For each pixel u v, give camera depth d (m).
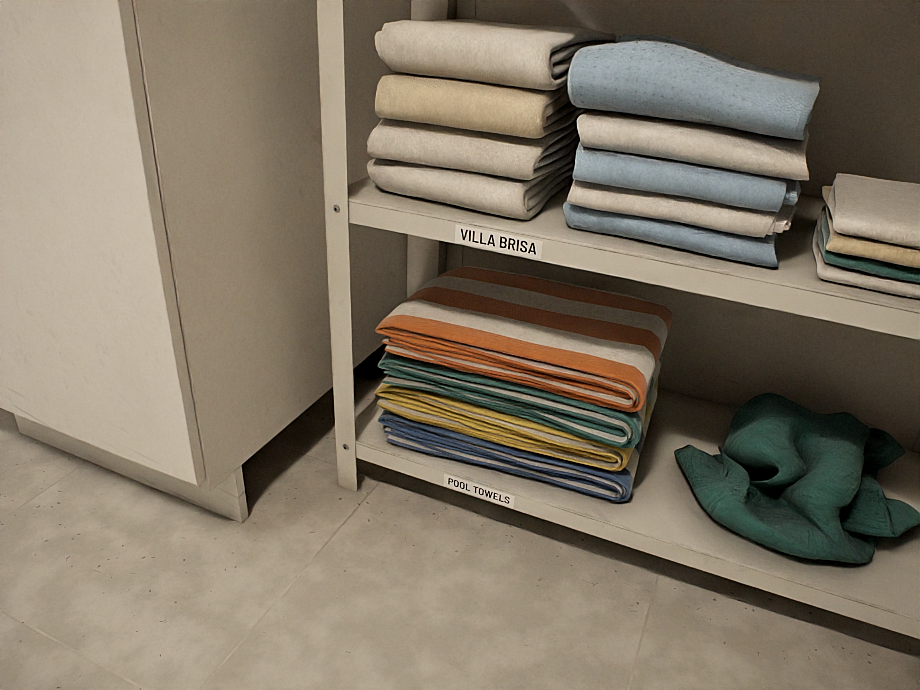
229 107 0.814
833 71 0.944
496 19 1.097
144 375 0.873
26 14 0.698
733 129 0.741
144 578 0.942
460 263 1.311
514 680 0.836
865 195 0.765
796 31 0.941
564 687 0.830
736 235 0.749
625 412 0.912
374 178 0.899
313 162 0.996
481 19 1.106
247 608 0.908
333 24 0.792
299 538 1.024
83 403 0.957
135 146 0.714
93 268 0.825
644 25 1.015
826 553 0.862
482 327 0.980
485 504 1.110
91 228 0.796
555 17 1.060
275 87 0.881
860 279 0.703
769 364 1.158
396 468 1.062
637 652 0.878
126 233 0.775
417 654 0.861
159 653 0.841
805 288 0.710
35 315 0.915
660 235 0.772
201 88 0.767
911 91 0.916
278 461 1.177
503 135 0.814
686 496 0.996
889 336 1.062
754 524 0.883
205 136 0.790
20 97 0.753
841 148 0.980
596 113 0.781
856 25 0.910
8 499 1.059
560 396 0.935
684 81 0.688
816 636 0.910
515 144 0.804
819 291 0.706
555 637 0.893
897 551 0.914
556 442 0.951
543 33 0.809
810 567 0.883
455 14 1.112
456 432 1.029
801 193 1.027
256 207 0.904
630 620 0.922
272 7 0.839
